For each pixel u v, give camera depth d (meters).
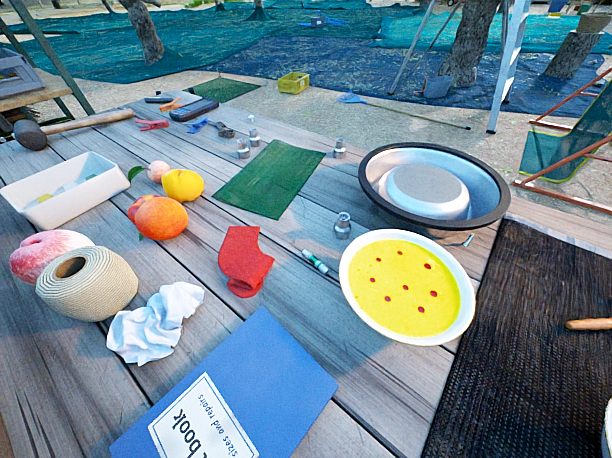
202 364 0.268
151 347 0.291
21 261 0.304
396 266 0.313
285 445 0.220
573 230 0.405
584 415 0.237
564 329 0.293
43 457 0.229
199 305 0.332
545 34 5.755
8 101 0.896
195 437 0.225
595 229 0.405
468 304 0.267
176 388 0.253
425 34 6.230
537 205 0.450
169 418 0.236
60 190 0.518
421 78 3.702
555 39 5.335
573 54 3.328
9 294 0.352
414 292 0.287
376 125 2.618
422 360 0.276
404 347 0.287
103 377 0.274
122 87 3.859
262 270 0.353
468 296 0.273
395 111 2.865
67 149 0.660
